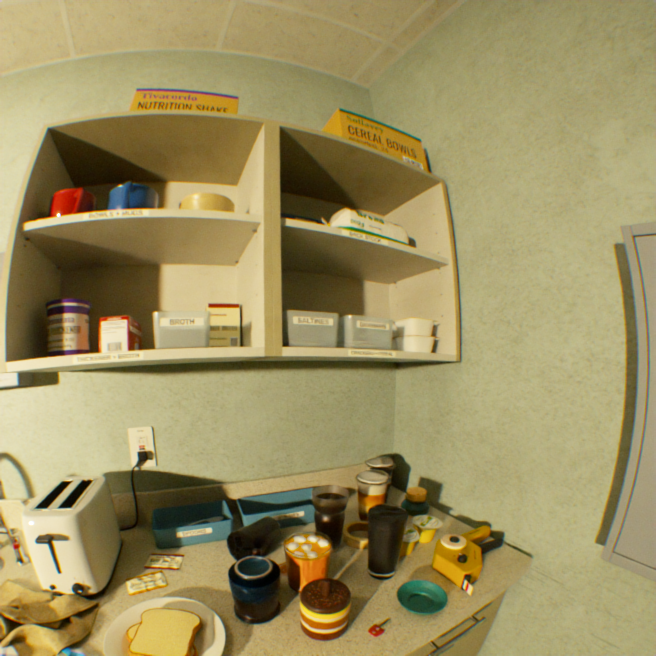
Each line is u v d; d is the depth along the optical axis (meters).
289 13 0.413
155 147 0.511
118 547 0.625
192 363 0.809
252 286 0.617
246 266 0.663
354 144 0.555
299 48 0.613
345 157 0.608
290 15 0.424
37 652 0.291
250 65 0.666
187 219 0.488
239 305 0.712
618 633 0.266
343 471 1.006
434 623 0.422
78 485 0.593
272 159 0.500
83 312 0.527
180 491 0.823
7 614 0.301
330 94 0.797
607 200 0.273
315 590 0.452
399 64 0.622
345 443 1.019
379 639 0.407
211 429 0.854
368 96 0.851
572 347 0.460
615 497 0.366
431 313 0.808
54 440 0.695
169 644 0.365
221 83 0.657
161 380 0.785
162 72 0.568
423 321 0.723
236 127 0.486
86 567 0.458
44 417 0.677
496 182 0.529
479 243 0.642
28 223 0.366
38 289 0.497
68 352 0.509
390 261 0.739
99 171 0.544
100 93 0.514
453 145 0.606
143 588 0.523
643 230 0.191
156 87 0.584
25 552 0.561
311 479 0.967
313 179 0.722
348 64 0.695
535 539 0.553
